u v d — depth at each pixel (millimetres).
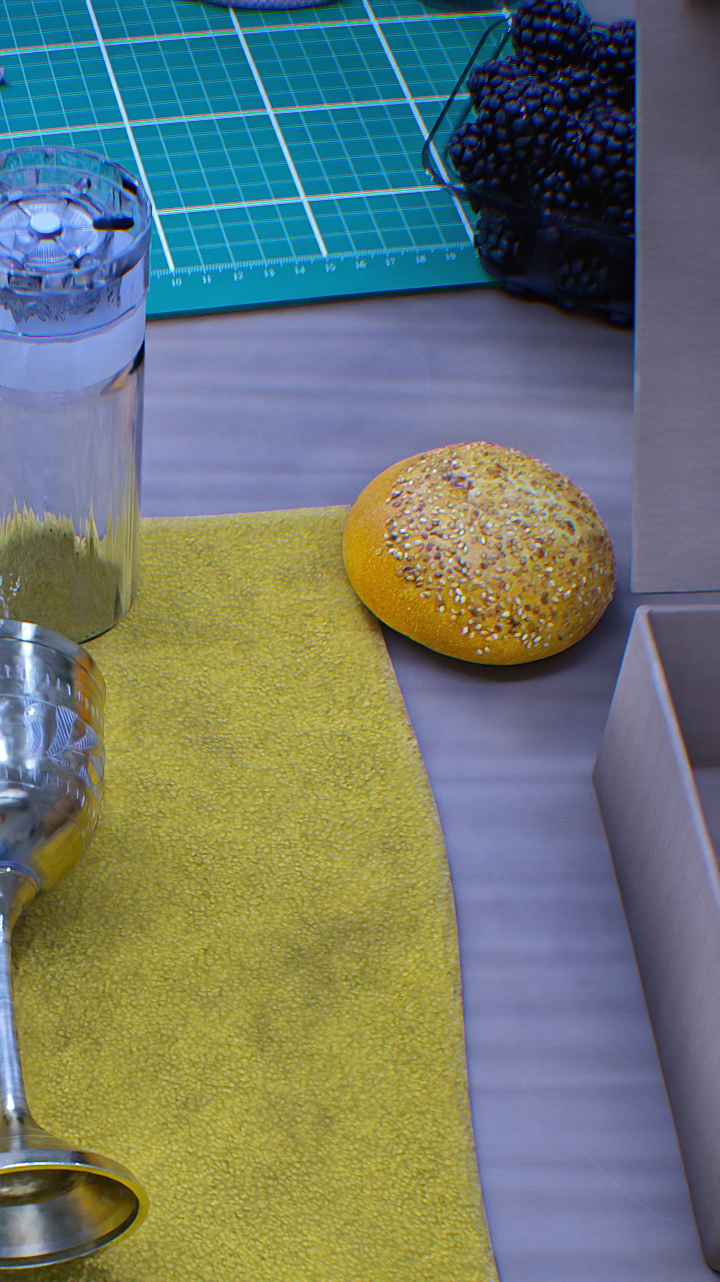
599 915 611
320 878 616
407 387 726
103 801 631
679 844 557
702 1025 546
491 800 632
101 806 630
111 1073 582
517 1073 583
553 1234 557
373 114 803
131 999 595
